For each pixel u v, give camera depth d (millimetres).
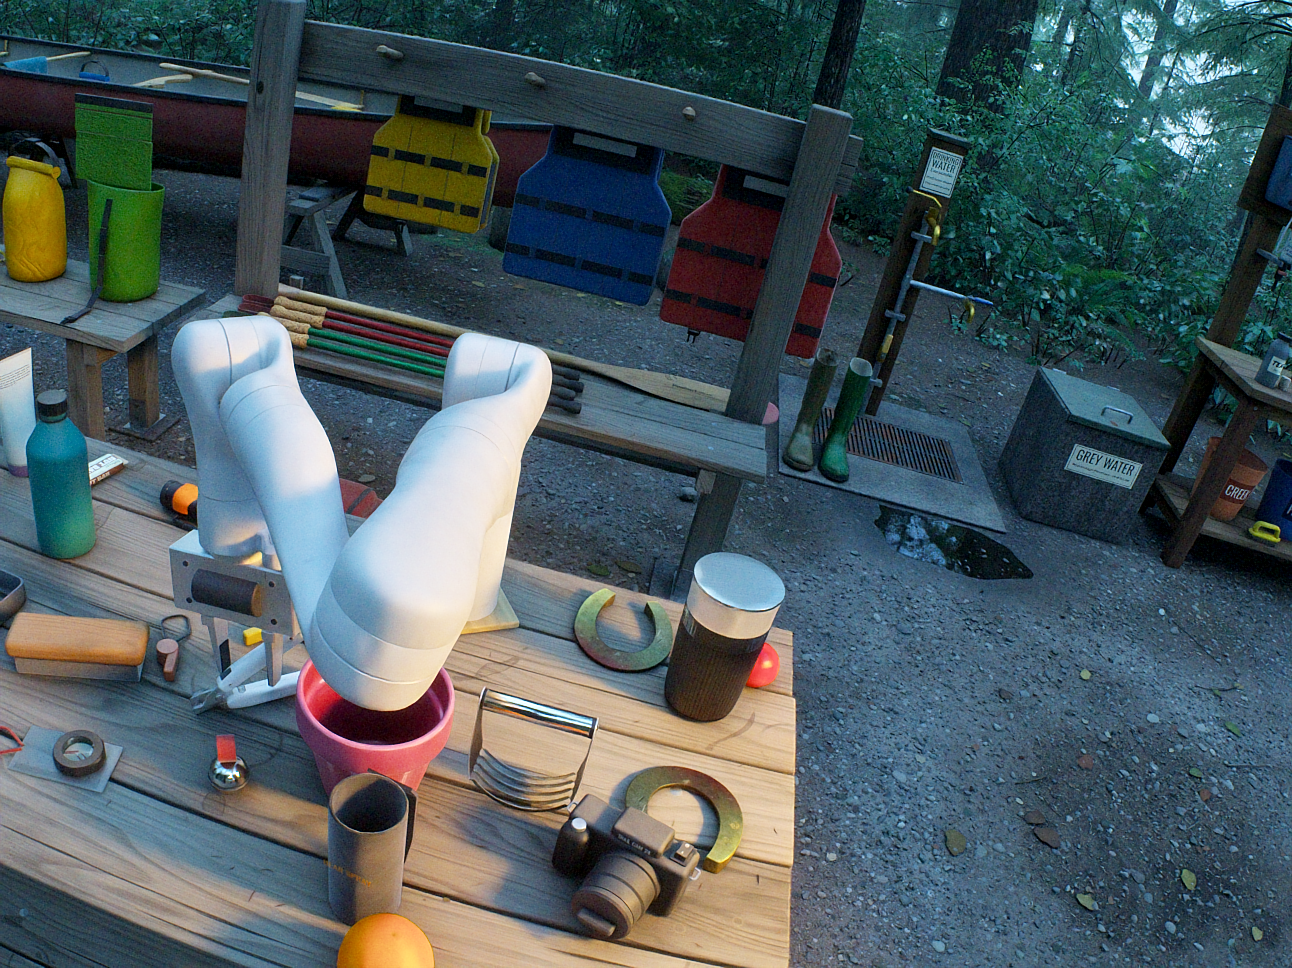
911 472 3534
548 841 844
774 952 781
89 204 2249
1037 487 3365
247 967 660
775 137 2030
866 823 1970
